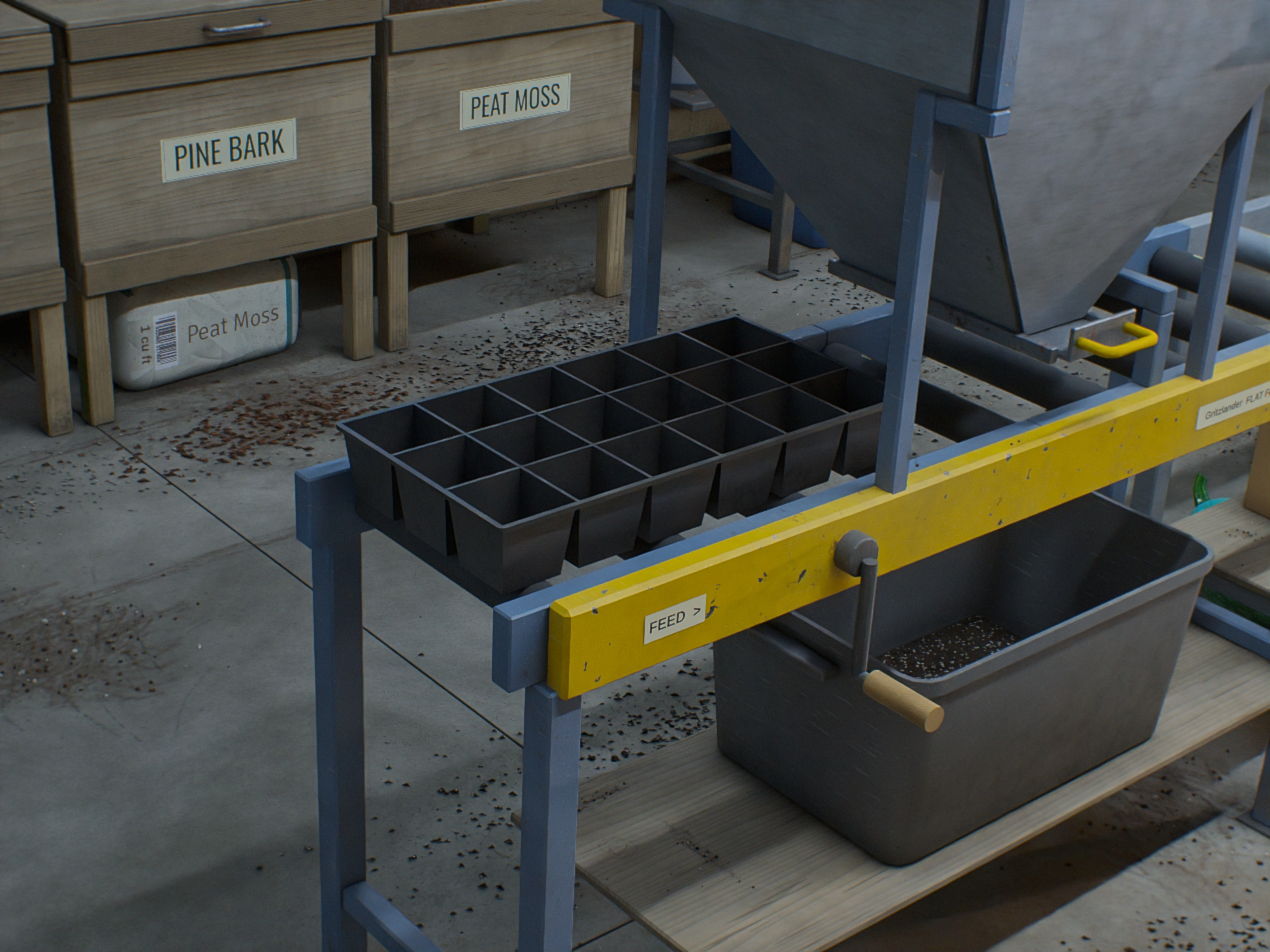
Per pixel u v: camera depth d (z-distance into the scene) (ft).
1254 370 7.874
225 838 9.231
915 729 7.484
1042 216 6.702
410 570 11.606
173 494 12.337
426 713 10.254
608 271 15.618
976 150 6.227
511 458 6.612
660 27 6.981
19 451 12.780
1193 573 8.281
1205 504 11.532
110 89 12.288
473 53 14.022
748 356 7.200
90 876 8.935
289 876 9.000
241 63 12.805
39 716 10.066
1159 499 10.208
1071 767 8.379
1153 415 7.513
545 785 6.104
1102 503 8.823
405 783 9.674
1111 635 8.090
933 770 7.638
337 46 13.219
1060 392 7.784
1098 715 8.329
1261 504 10.464
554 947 6.405
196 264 13.132
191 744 9.905
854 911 7.595
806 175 7.330
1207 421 7.780
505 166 14.574
